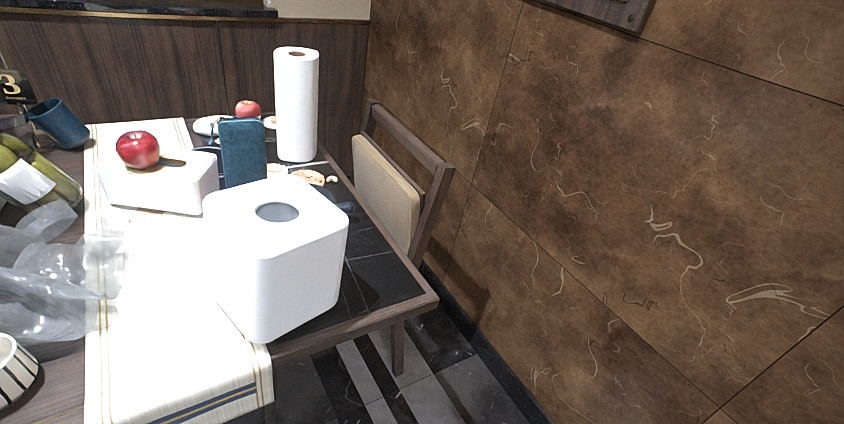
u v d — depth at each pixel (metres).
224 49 1.635
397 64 1.743
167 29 1.504
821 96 0.671
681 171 0.867
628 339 1.055
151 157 0.830
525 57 1.158
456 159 1.525
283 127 1.076
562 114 1.091
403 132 1.117
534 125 1.179
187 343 0.669
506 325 1.467
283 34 1.712
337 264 0.687
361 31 1.871
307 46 1.790
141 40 1.485
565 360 1.257
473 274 1.577
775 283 0.770
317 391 1.420
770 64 0.715
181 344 0.666
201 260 0.813
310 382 1.442
